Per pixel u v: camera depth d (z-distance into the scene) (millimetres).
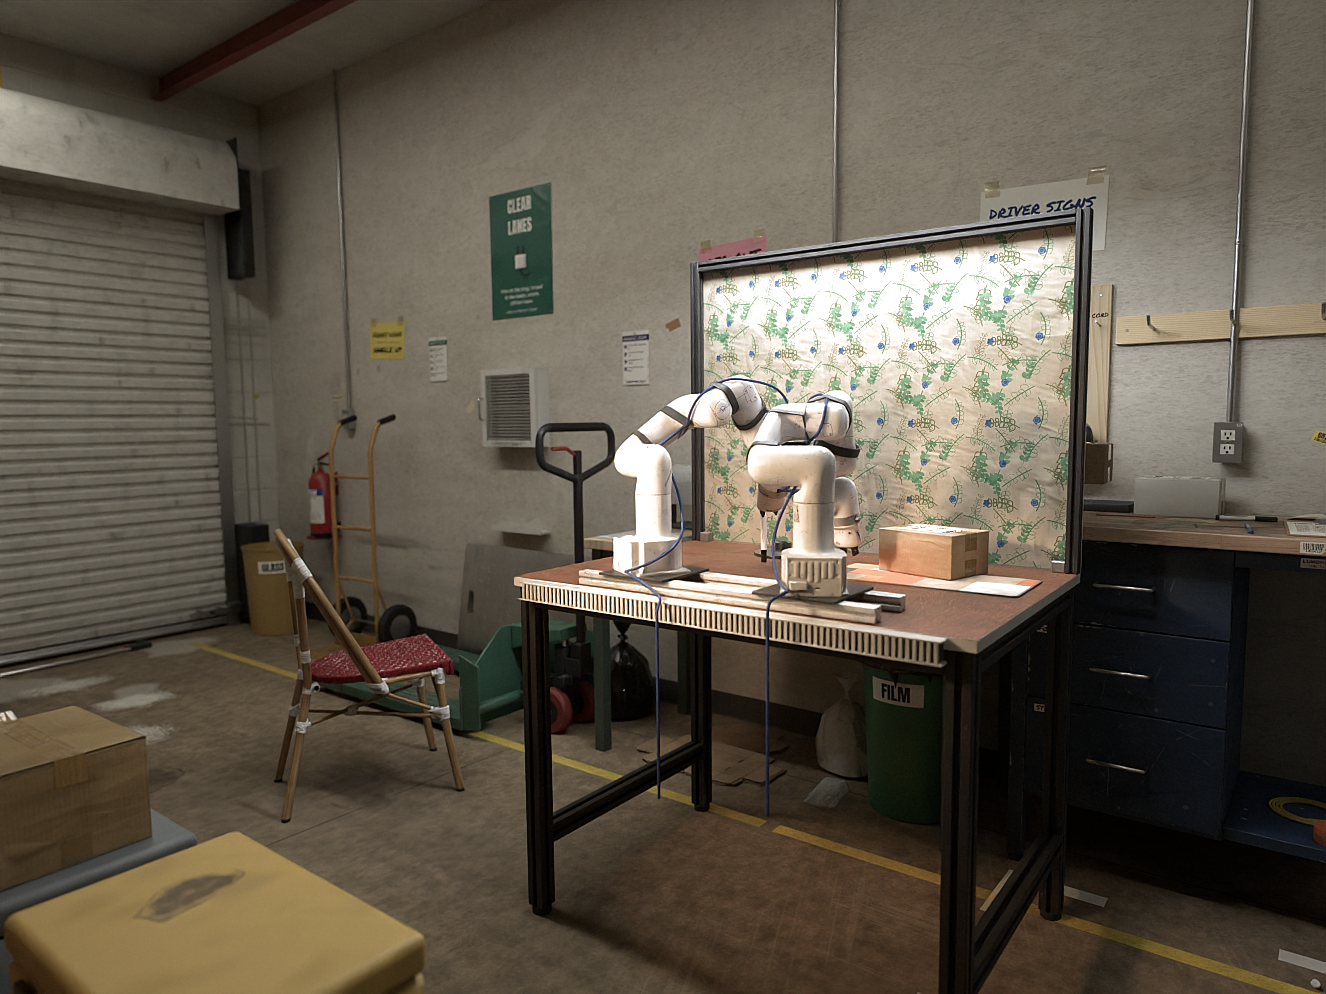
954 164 2903
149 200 4837
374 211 4836
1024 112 2759
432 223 4545
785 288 2500
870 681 2715
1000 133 2808
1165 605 2161
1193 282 2520
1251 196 2420
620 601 1894
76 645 4762
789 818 2714
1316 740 2431
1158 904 2216
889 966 1977
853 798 2853
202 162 4880
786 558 1688
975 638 1486
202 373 5218
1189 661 2139
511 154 4154
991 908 1803
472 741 3397
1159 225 2560
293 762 2748
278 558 5079
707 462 2708
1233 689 2210
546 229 4051
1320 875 2348
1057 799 2115
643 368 3768
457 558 4643
